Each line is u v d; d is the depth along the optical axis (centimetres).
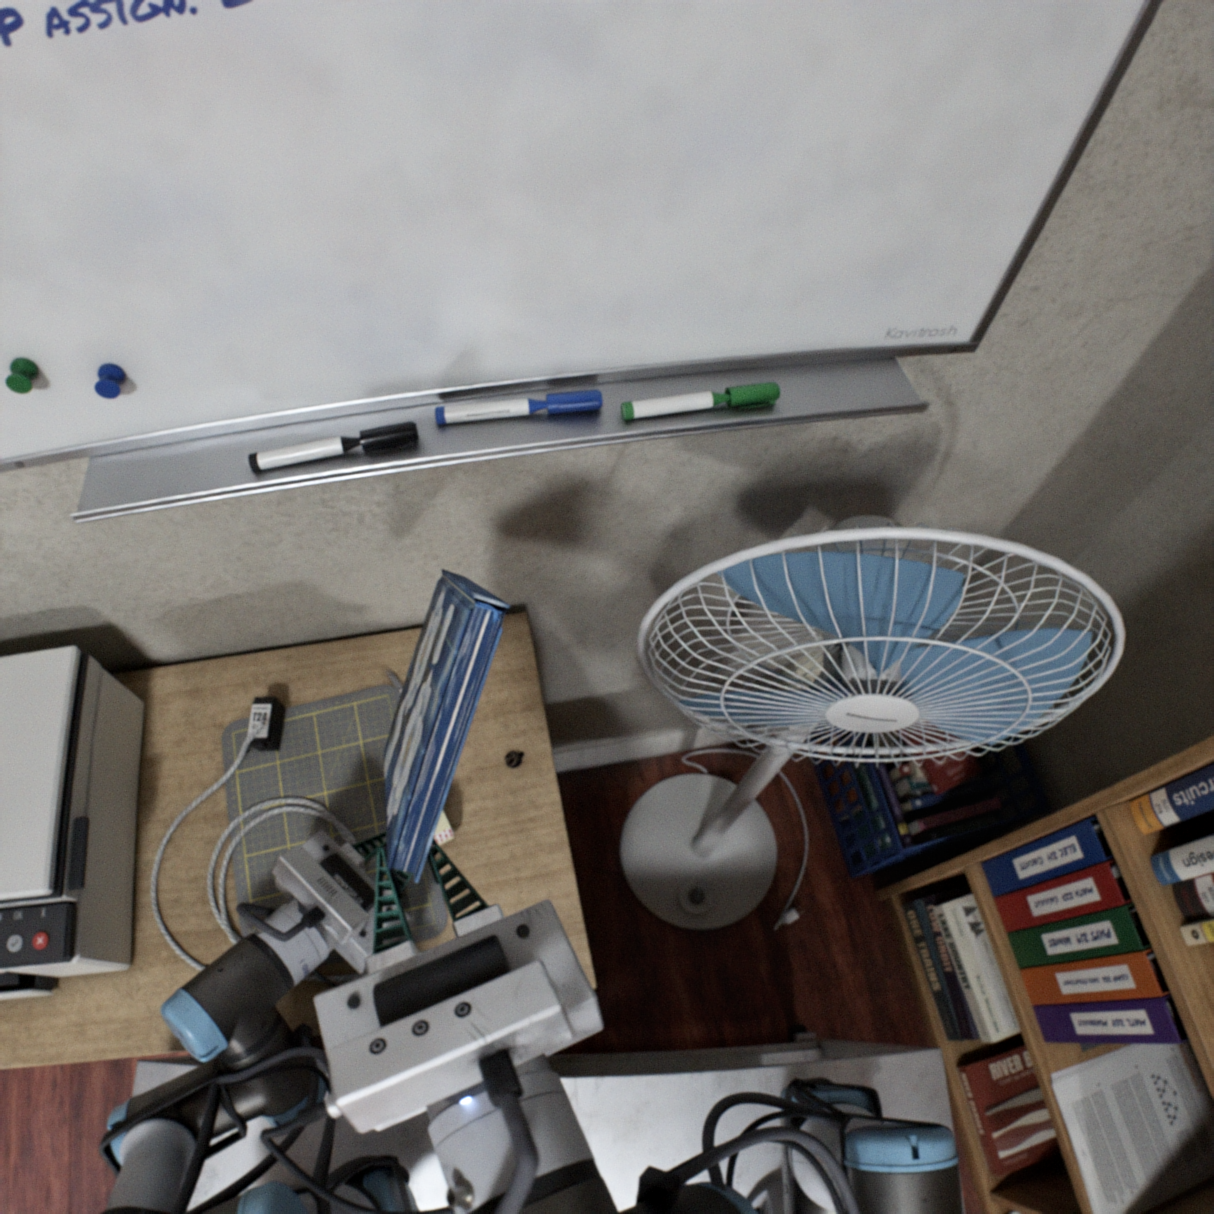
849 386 64.3
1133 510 106.4
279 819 79.0
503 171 44.8
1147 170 53.6
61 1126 115.9
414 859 38.3
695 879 144.9
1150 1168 88.9
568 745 147.2
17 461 54.8
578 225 49.4
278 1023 58.0
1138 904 77.1
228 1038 54.2
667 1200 29.9
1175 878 74.8
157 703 85.2
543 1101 28.8
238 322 49.9
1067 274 62.9
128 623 80.9
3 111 33.8
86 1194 110.6
